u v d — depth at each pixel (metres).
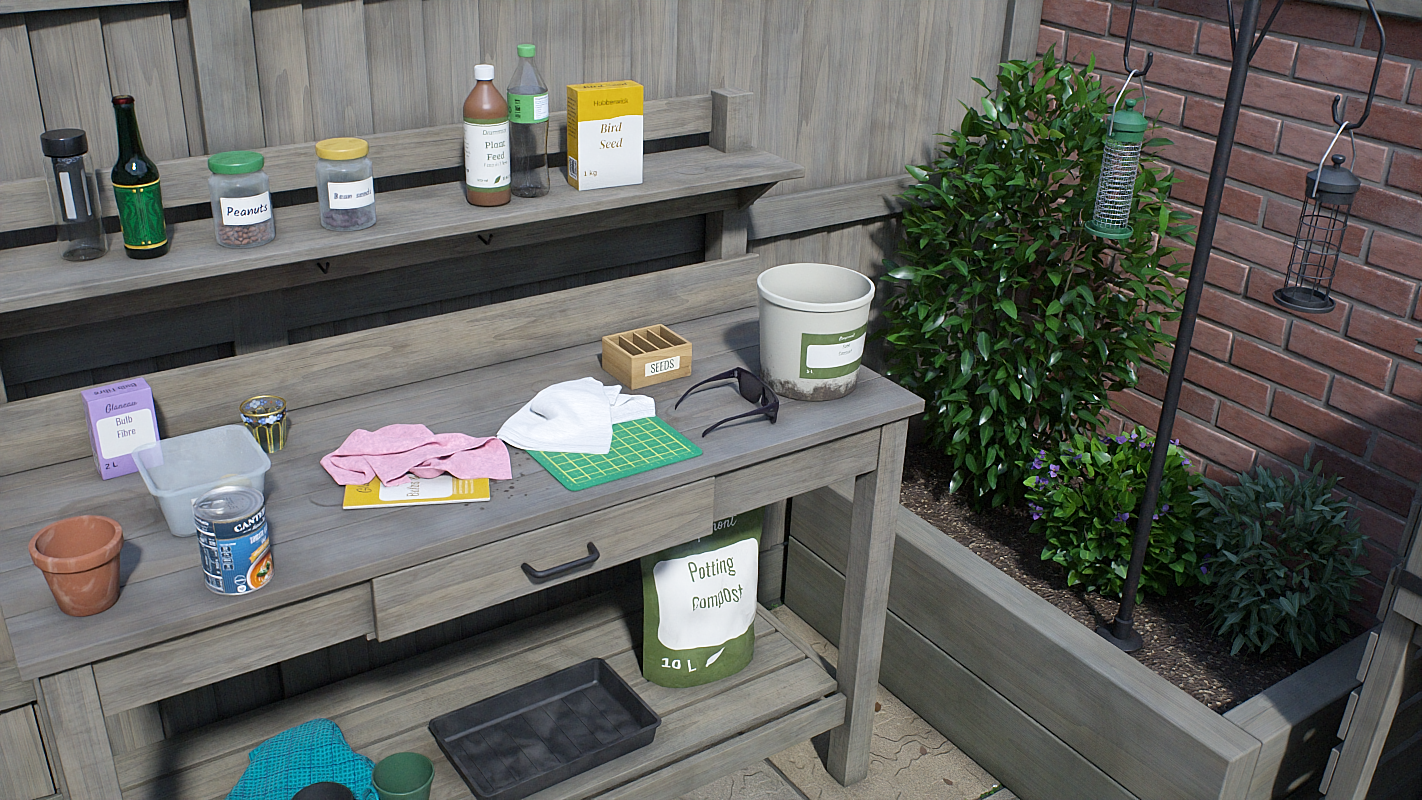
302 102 2.037
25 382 1.971
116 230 1.953
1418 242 2.263
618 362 2.229
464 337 2.230
